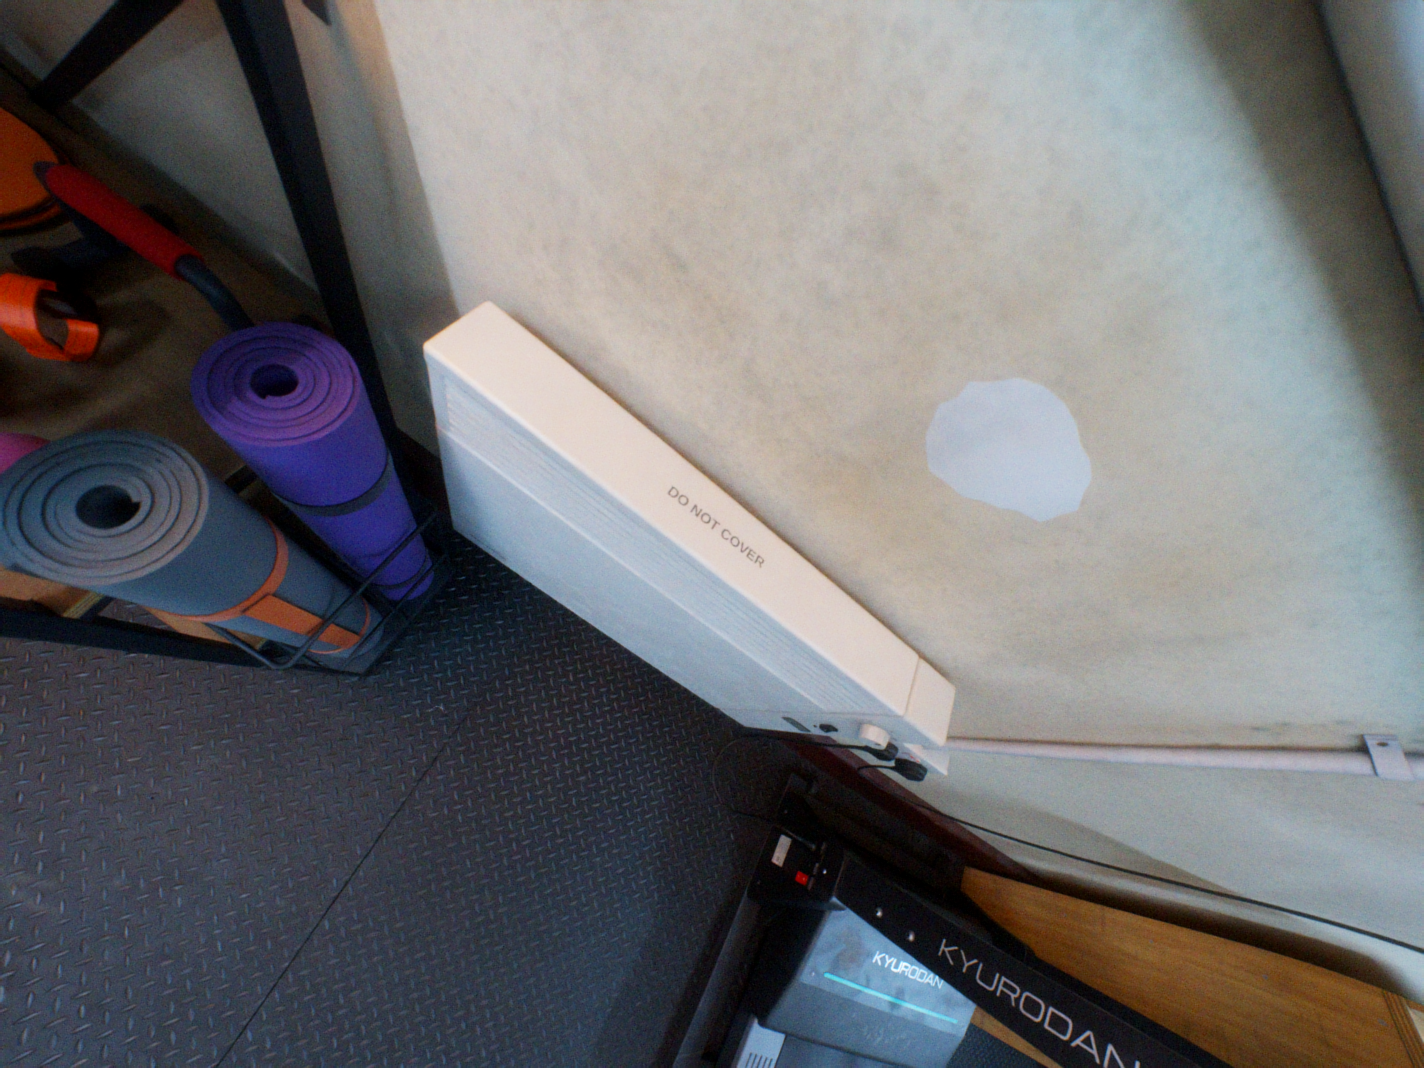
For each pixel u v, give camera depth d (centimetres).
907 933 62.6
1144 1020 73.2
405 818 73.2
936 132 17.8
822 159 20.5
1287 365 17.5
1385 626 23.4
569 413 36.2
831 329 27.4
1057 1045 41.6
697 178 23.7
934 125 17.6
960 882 130.9
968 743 64.0
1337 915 56.8
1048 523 30.8
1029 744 56.5
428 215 33.9
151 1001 51.4
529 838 81.6
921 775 72.5
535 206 29.4
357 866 67.9
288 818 65.2
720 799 100.1
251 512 32.4
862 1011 83.1
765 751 111.0
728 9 17.3
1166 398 21.3
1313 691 29.7
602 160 25.0
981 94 16.1
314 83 28.0
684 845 95.1
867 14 15.7
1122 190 16.3
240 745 64.7
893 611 48.7
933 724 47.0
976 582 39.1
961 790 88.0
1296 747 34.9
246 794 63.4
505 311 39.2
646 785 94.9
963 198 19.2
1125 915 94.2
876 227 21.9
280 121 24.0
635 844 90.4
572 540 48.5
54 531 21.5
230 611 33.1
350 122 29.6
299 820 65.9
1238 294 16.7
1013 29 14.2
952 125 17.3
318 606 46.7
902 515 37.0
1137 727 44.3
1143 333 19.7
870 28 16.0
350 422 31.9
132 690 59.5
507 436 37.1
